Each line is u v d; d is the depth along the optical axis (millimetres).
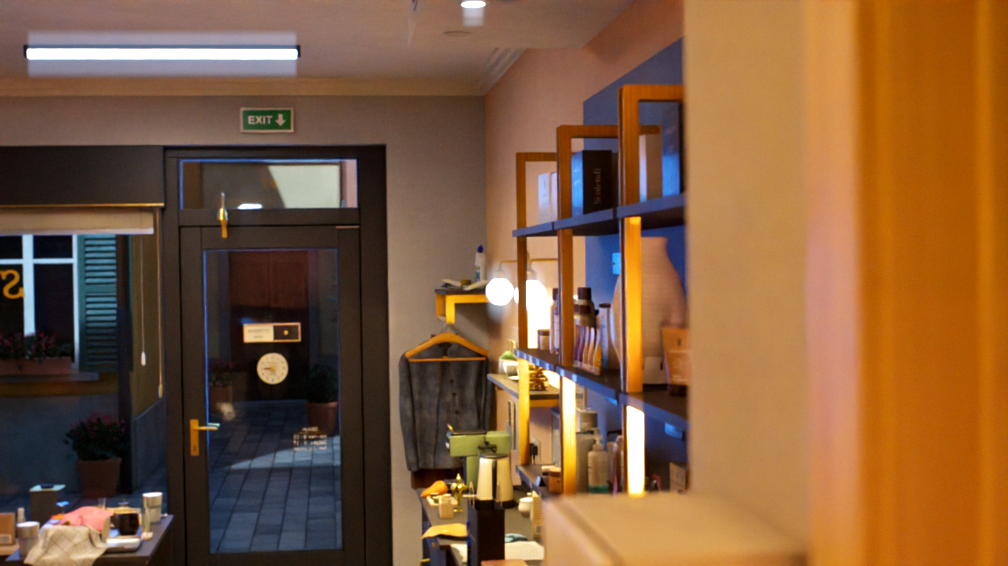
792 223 847
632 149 2768
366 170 7646
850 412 720
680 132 2605
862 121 707
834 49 734
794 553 814
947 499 709
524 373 4361
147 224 7474
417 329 7577
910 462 707
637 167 2770
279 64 6893
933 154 706
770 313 892
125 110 7354
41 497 7202
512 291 6034
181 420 7535
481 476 5696
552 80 5341
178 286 7522
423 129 7564
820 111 756
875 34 707
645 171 2905
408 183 7558
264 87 7404
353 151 7635
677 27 3440
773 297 886
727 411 993
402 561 7585
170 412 7527
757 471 925
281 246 7607
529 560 4650
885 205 705
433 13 4040
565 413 3544
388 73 7274
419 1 4087
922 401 707
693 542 841
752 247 928
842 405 731
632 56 3949
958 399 709
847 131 718
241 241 7578
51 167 7325
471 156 7601
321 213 7618
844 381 728
